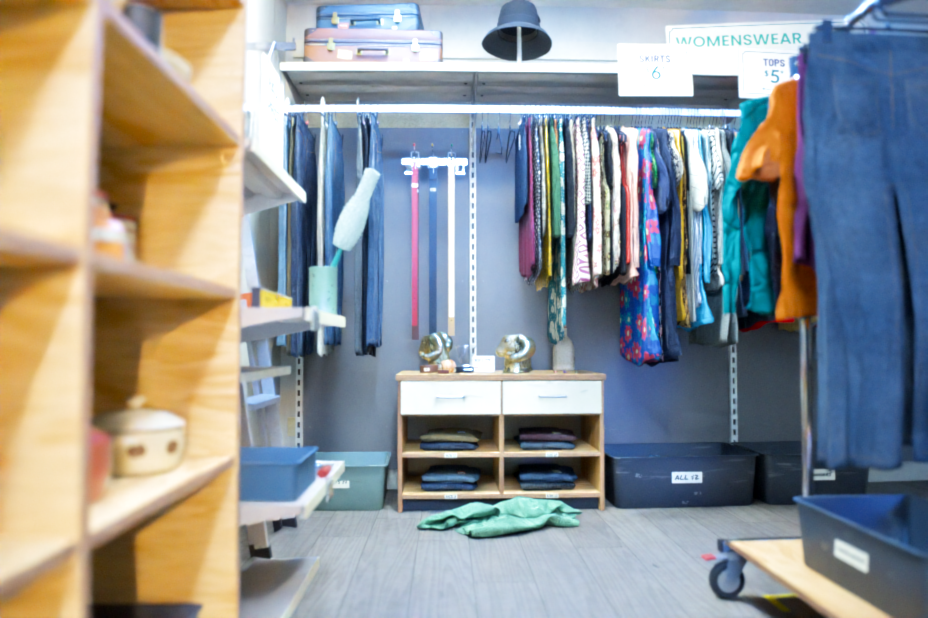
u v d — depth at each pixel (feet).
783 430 10.933
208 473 4.024
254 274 8.505
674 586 6.359
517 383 9.341
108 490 3.407
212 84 4.667
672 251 8.692
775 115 5.455
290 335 8.922
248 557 7.258
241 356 8.770
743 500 9.494
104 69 3.316
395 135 11.009
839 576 4.796
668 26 10.421
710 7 11.241
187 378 4.562
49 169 2.618
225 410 4.558
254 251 8.572
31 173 2.615
